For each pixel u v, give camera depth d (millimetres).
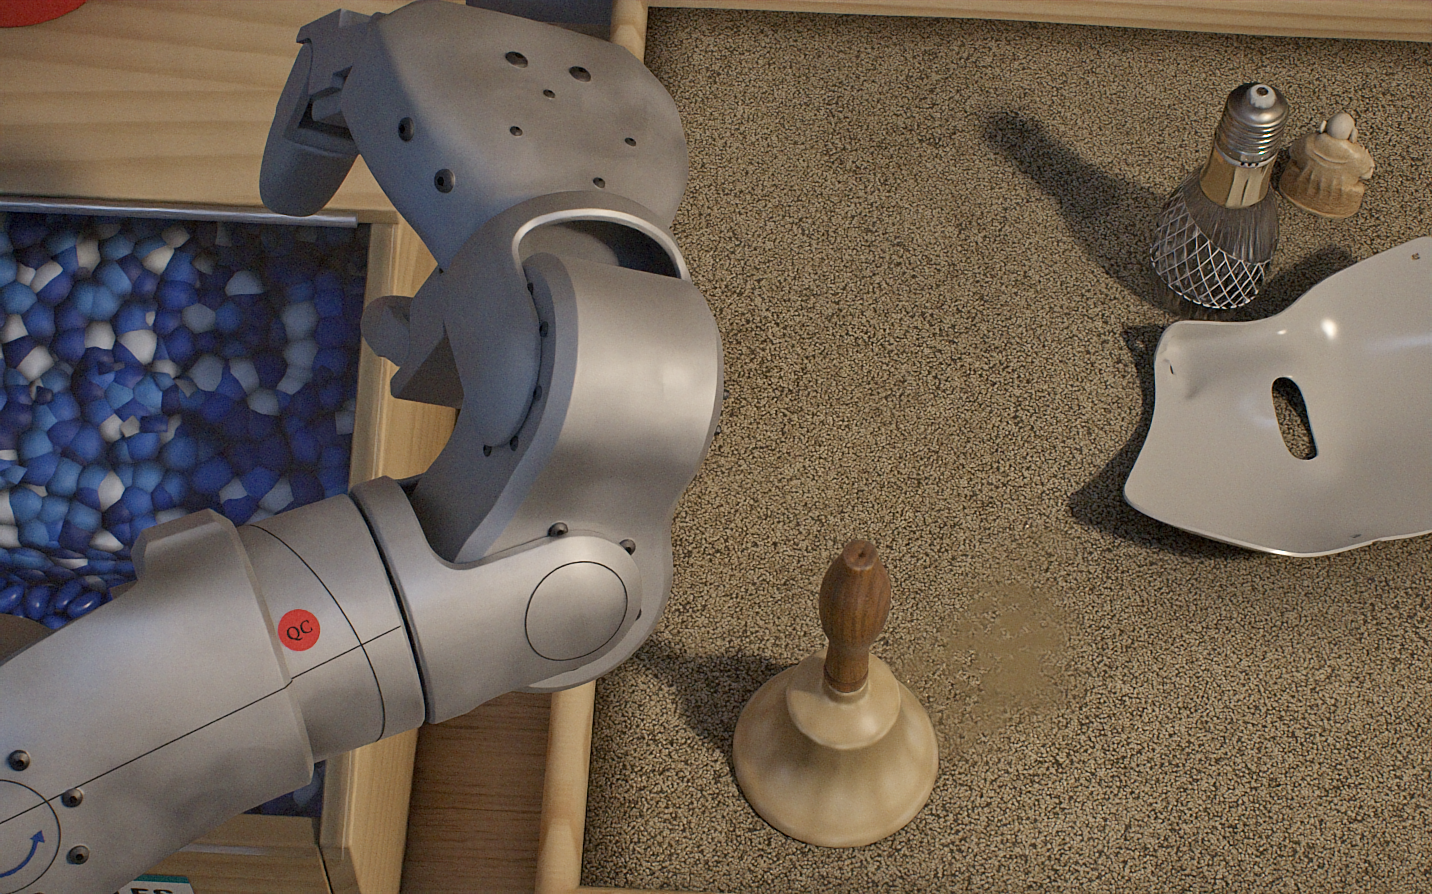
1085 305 1114
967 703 1006
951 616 1029
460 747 1059
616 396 552
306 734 558
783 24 1199
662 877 963
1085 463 1069
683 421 561
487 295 572
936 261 1125
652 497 572
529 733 1064
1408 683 1015
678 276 597
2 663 537
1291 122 1173
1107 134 1167
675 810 978
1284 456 1067
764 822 976
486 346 565
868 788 960
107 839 547
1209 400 1077
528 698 1072
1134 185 1150
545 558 566
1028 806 982
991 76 1182
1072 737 999
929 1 1193
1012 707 1004
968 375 1094
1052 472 1067
